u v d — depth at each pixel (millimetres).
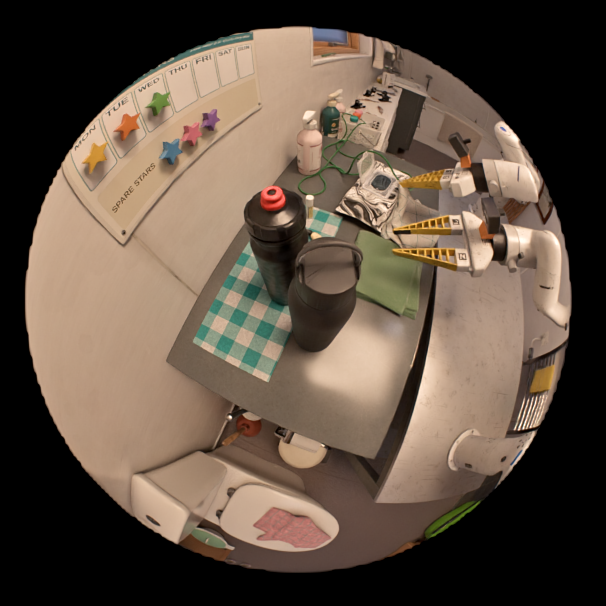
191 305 424
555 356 519
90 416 198
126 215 201
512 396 408
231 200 409
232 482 617
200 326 408
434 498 331
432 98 1549
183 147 230
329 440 337
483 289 530
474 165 264
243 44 146
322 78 449
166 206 263
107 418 242
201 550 452
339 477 934
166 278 325
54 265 119
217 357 390
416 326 402
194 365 385
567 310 116
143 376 333
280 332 402
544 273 176
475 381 442
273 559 635
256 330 404
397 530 719
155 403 388
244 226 489
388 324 405
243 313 415
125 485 260
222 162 327
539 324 843
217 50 126
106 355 235
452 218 327
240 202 443
